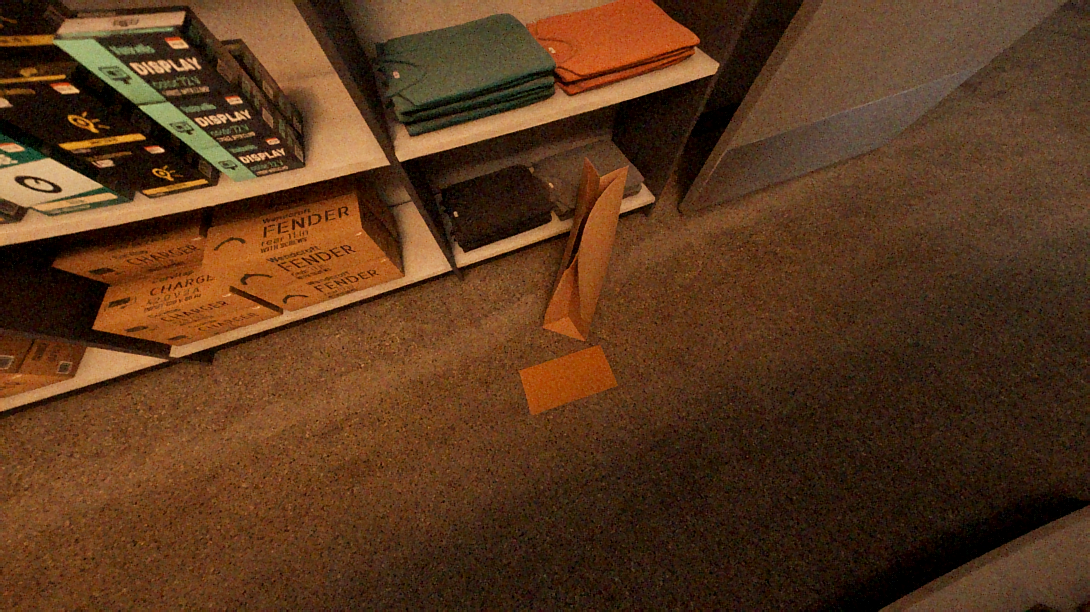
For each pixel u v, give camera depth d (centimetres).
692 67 63.1
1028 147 115.0
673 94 76.9
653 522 64.0
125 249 64.2
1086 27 147.9
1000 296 87.6
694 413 74.2
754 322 85.6
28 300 59.5
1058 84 130.7
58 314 62.0
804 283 91.3
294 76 64.2
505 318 88.3
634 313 88.0
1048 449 70.2
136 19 36.7
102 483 71.5
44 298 61.3
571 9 72.6
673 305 88.9
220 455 73.0
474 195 93.6
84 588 63.3
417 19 63.7
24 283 60.0
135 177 44.8
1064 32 147.5
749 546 62.1
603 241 69.3
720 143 82.5
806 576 60.1
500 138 93.1
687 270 94.8
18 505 70.5
